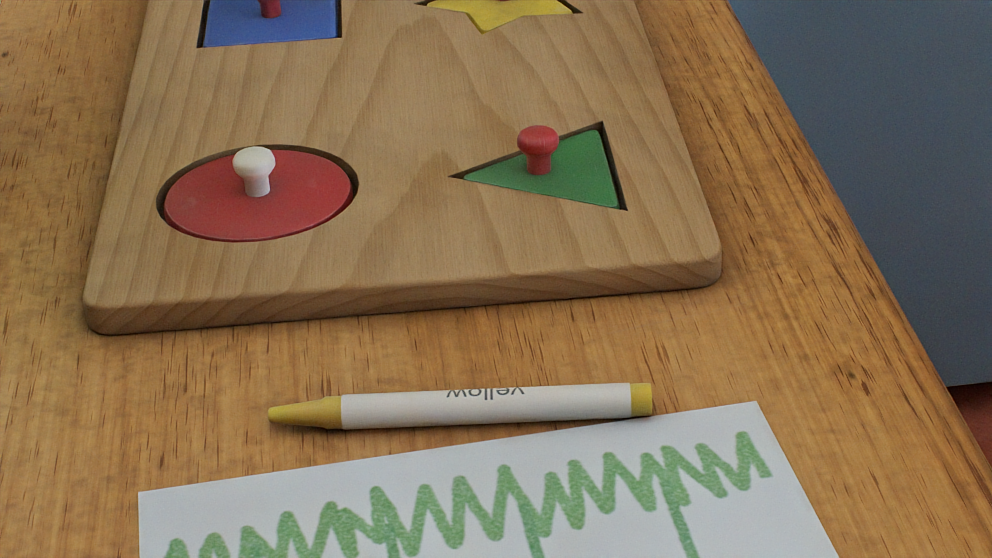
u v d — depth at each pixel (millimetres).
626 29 604
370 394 434
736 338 462
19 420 445
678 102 578
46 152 567
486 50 594
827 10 1045
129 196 519
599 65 581
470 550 395
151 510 412
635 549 393
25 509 415
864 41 1058
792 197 523
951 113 1091
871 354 453
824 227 507
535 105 558
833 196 523
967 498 404
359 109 561
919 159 1105
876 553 389
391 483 416
